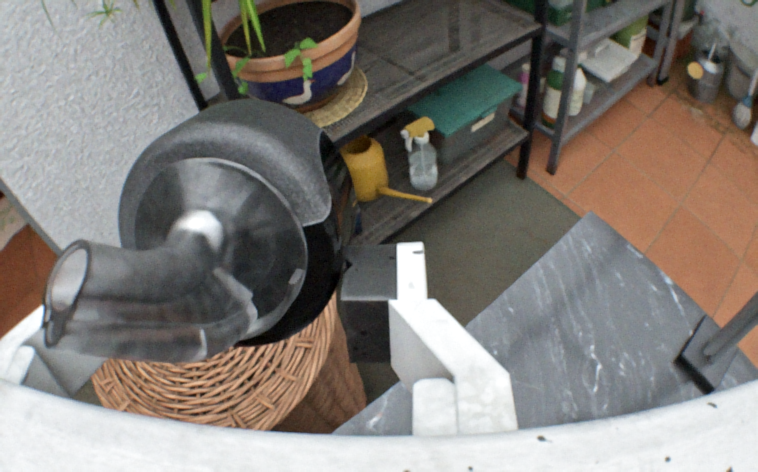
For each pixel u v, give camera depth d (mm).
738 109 1510
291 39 787
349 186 94
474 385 62
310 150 82
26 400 50
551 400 372
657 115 1643
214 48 572
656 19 1602
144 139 970
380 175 1204
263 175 75
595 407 360
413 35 1031
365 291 80
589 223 468
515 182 1512
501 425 57
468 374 64
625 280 425
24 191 802
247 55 777
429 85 912
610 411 355
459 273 1349
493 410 59
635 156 1528
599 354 388
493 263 1353
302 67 747
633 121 1632
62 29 658
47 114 748
